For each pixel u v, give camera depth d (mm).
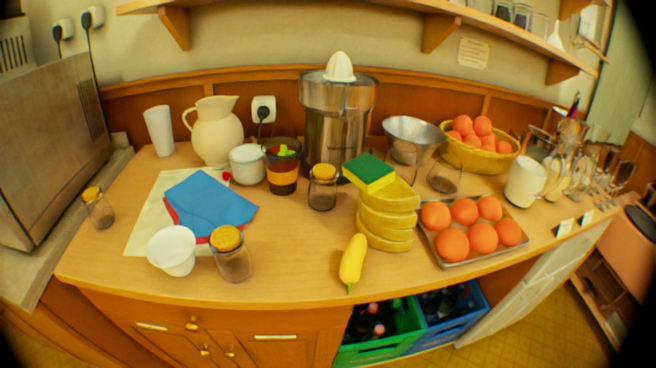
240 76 674
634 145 923
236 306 339
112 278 321
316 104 483
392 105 790
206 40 618
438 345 865
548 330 870
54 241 348
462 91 777
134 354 549
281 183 521
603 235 762
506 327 973
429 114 819
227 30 612
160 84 645
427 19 622
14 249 288
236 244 326
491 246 392
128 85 608
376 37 668
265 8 593
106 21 507
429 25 619
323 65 670
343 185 587
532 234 435
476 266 383
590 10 541
